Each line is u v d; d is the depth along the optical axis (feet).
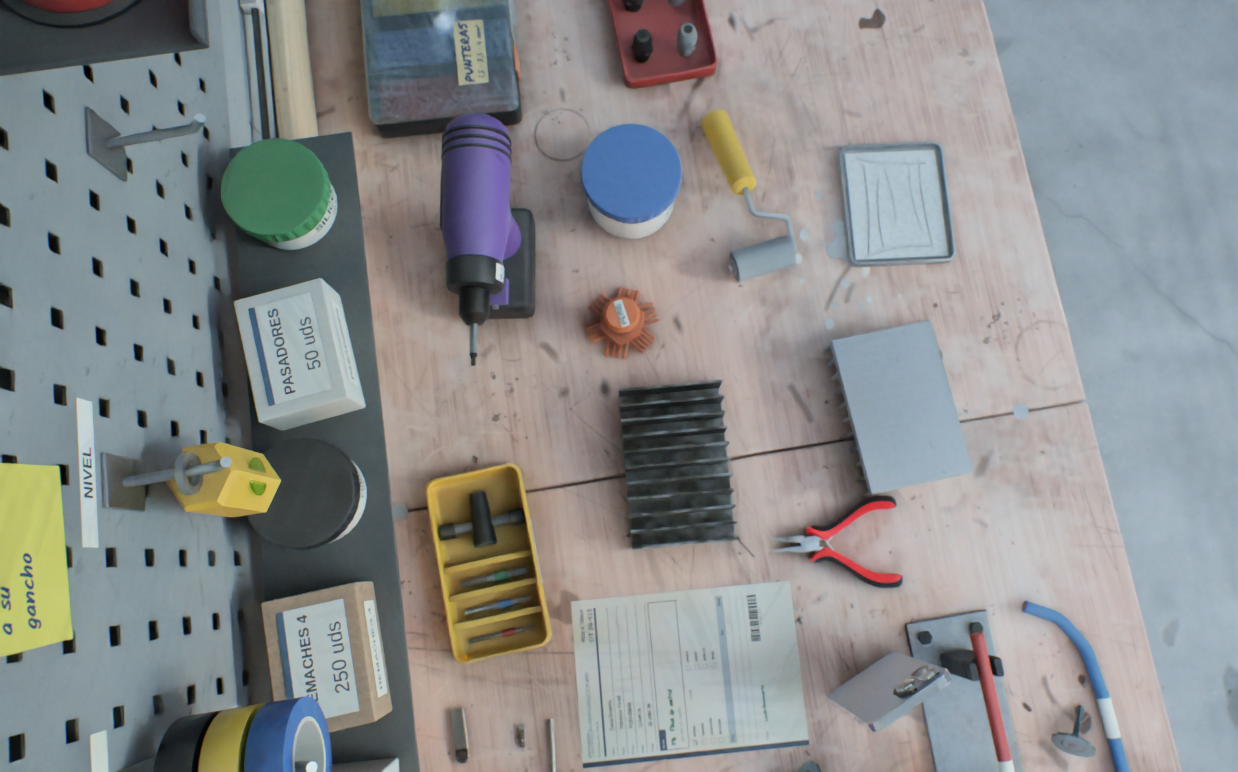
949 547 2.935
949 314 3.088
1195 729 5.670
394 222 3.111
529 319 3.054
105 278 1.634
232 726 1.483
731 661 2.850
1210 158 6.430
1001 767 2.562
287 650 1.884
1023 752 2.817
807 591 2.899
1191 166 6.414
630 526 2.895
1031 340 3.077
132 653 1.536
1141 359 6.131
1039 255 3.137
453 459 2.957
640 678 2.834
